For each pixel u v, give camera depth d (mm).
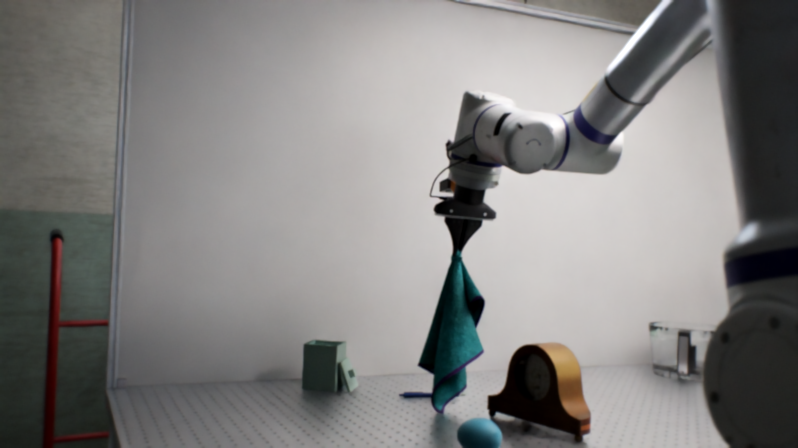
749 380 694
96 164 2137
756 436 684
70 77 2106
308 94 1728
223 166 1650
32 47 2064
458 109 1889
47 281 2081
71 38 2107
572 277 2035
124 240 1566
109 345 1536
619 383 1829
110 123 2152
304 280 1726
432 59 1859
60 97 2095
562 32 2019
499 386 1731
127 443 1158
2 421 2035
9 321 2041
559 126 1277
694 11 1046
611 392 1714
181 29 1612
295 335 1718
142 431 1229
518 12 1955
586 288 2054
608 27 2058
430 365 1466
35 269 2068
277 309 1701
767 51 733
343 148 1764
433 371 1506
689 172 2206
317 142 1738
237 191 1662
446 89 1875
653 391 1746
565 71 2023
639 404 1596
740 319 706
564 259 2024
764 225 712
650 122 2145
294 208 1716
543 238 1996
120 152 1544
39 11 2071
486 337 1925
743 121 746
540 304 1993
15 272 2047
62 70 2097
